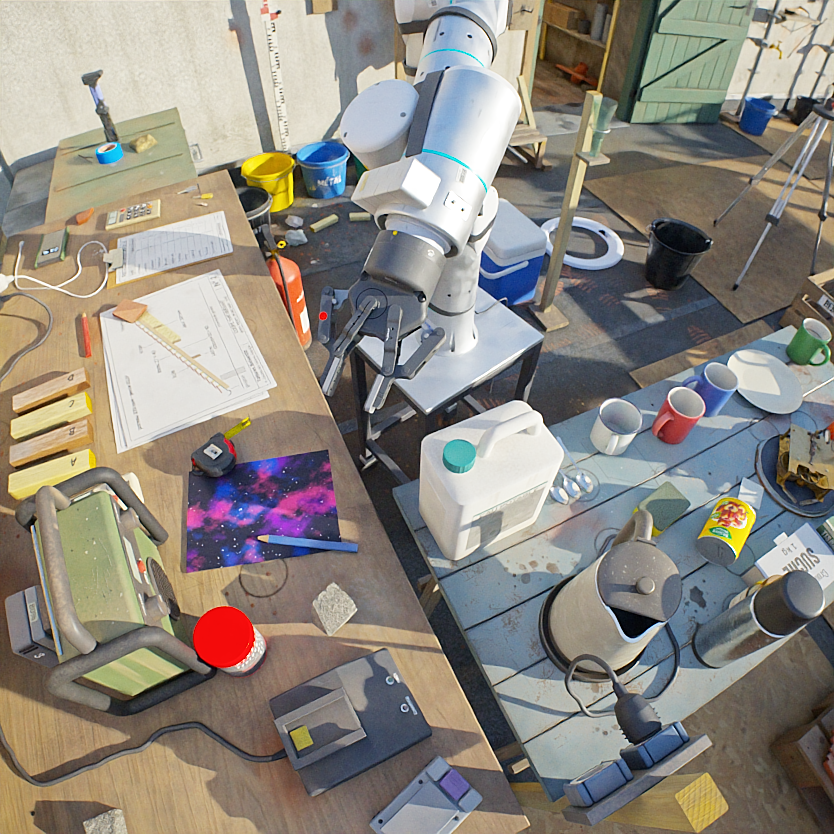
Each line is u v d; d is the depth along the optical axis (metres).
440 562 0.889
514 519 0.865
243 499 0.840
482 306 1.413
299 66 2.646
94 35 2.077
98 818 0.533
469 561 0.890
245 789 0.586
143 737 0.615
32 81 2.087
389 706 0.623
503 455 0.773
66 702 0.633
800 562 0.820
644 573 0.645
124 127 2.248
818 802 1.142
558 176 3.190
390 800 0.585
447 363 1.284
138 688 0.619
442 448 0.779
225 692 0.660
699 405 0.998
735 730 1.308
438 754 0.621
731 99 4.076
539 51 4.828
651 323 2.352
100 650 0.485
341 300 0.534
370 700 0.621
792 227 2.972
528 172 3.206
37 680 0.647
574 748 0.704
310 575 0.769
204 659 0.599
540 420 0.769
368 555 0.790
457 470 0.738
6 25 1.849
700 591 0.850
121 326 1.089
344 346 0.522
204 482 0.857
